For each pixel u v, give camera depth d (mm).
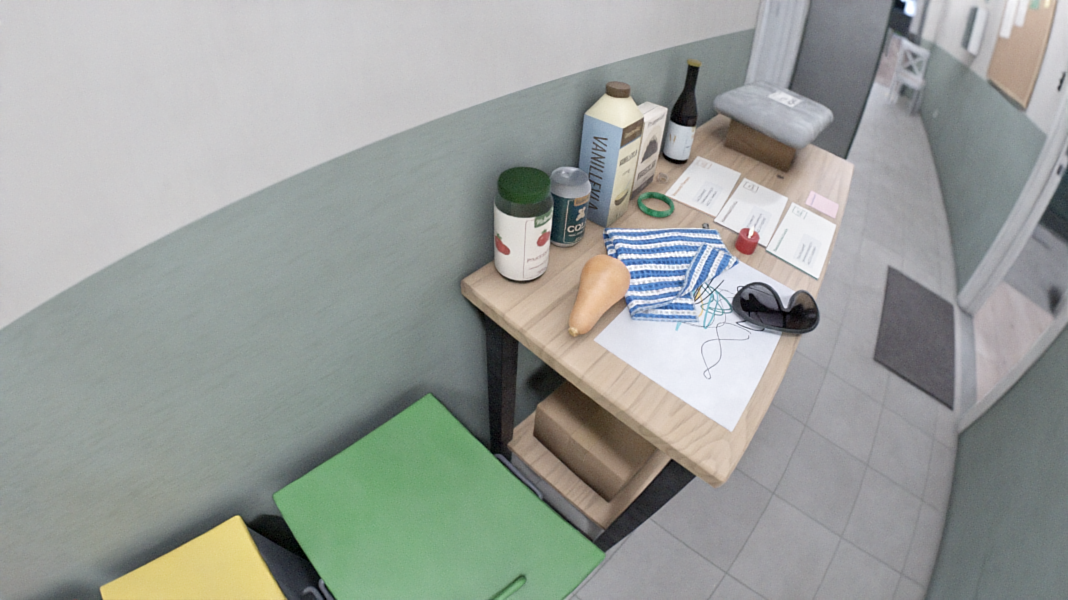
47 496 240
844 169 905
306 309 447
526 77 530
